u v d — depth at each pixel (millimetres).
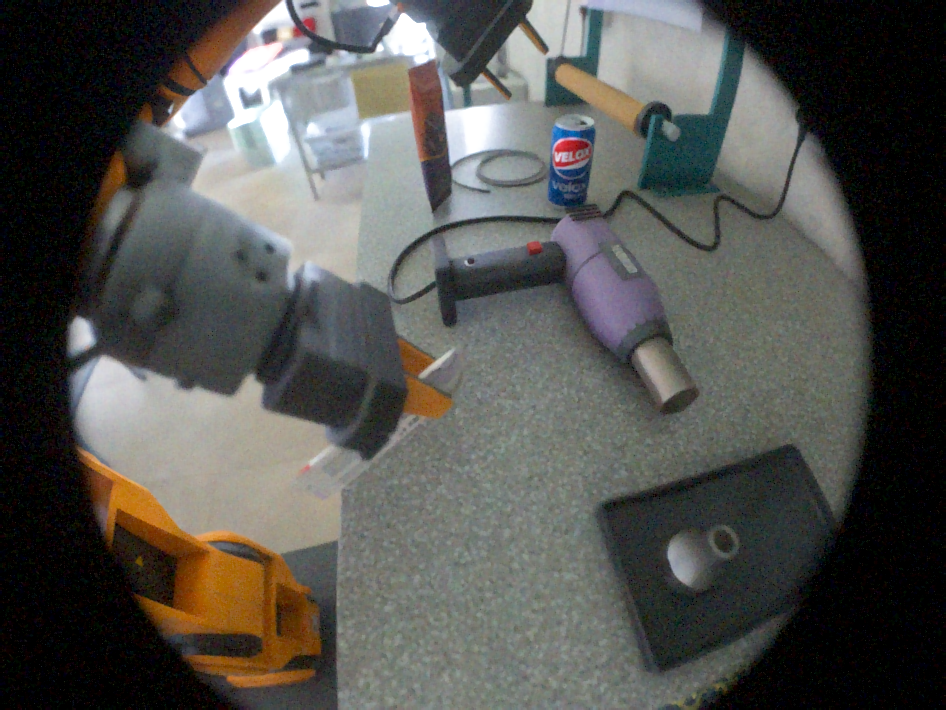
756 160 554
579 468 290
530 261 381
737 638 189
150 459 1353
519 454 302
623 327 311
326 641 808
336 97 2198
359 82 2159
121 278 117
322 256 2201
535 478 288
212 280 140
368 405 184
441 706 197
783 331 365
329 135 2459
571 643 214
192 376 152
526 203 574
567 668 205
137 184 147
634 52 811
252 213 2721
